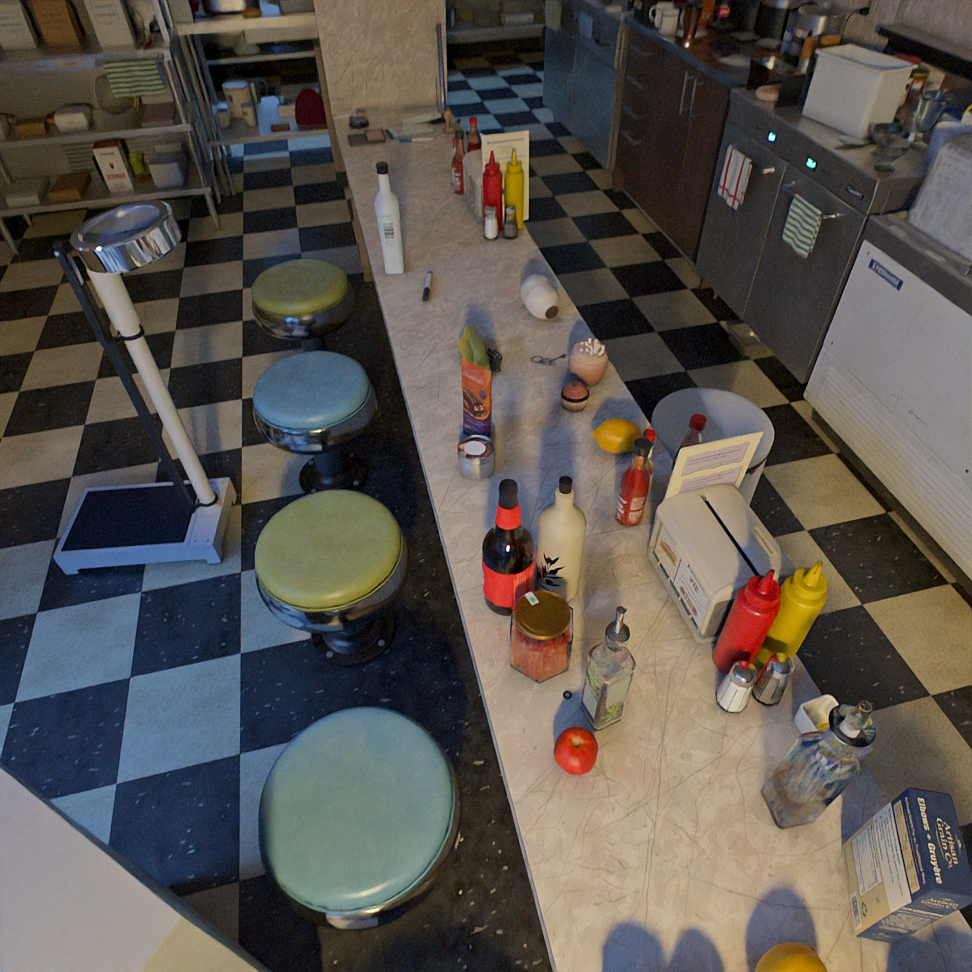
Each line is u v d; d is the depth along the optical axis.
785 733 1.011
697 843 0.910
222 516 2.259
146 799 1.703
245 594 2.130
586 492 1.361
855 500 2.356
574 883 0.879
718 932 0.839
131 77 3.232
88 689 1.915
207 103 3.853
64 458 2.581
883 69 2.256
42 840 0.838
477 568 1.234
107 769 1.757
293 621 1.669
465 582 1.213
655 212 3.801
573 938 0.838
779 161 2.469
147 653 1.991
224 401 2.803
